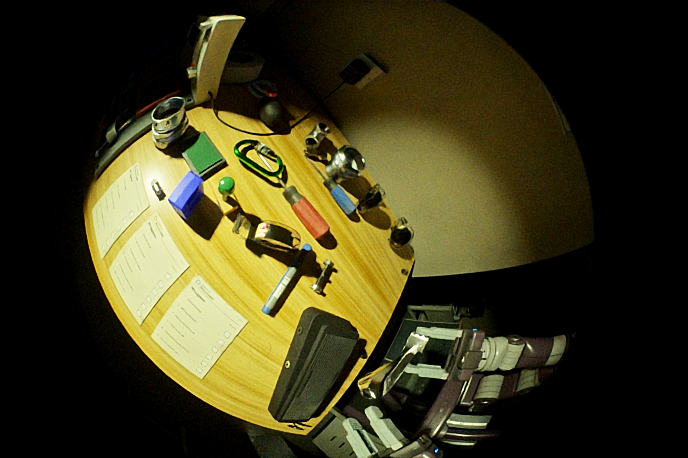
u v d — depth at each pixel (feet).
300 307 0.872
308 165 1.078
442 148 1.002
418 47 0.472
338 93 1.142
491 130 0.616
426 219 1.517
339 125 1.392
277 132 0.942
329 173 1.147
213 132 0.668
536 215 0.616
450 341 3.839
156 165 0.437
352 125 1.325
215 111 0.632
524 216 0.735
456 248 1.464
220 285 0.634
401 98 0.911
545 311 1.722
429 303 5.381
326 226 0.931
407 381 4.497
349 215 1.238
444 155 1.028
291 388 0.602
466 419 0.506
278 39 0.772
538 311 2.116
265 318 0.737
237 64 0.582
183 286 0.511
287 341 0.776
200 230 0.611
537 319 1.959
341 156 0.988
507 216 0.885
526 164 0.516
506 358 0.353
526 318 2.555
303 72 1.088
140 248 0.371
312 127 1.169
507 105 0.362
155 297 0.391
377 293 1.294
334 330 0.725
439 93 0.703
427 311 5.598
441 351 3.774
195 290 0.545
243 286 0.705
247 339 0.649
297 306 0.862
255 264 0.765
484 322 4.335
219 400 0.410
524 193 0.651
